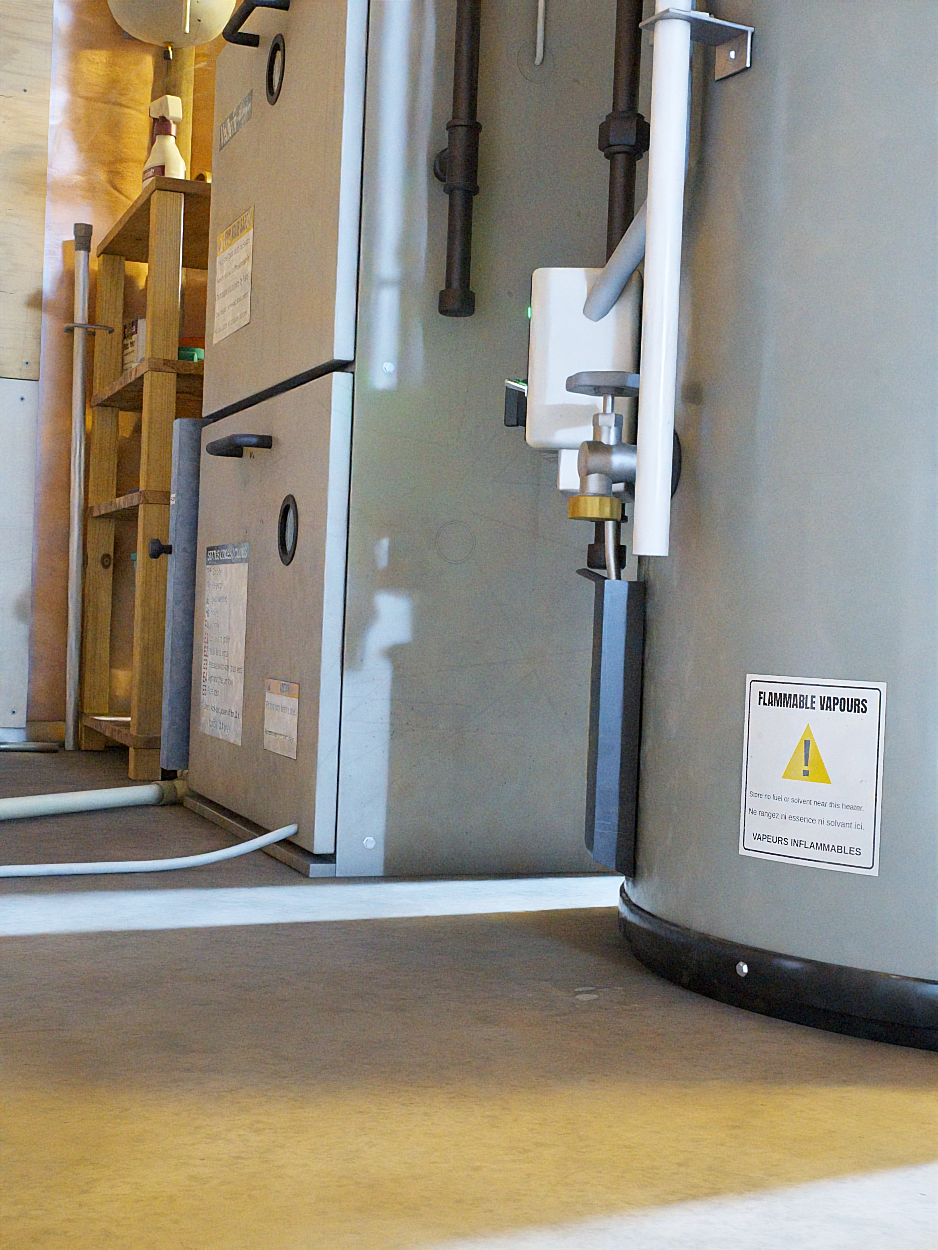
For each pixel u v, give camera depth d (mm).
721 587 1043
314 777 1469
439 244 1492
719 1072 875
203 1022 936
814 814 977
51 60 2635
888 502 951
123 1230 619
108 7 2688
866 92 964
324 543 1465
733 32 1034
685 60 1017
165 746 1988
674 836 1083
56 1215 632
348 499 1471
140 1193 659
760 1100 826
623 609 1146
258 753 1654
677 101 1015
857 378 964
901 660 945
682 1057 902
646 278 1022
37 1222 624
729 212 1048
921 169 942
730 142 1049
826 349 979
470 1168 705
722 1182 701
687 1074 868
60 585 2671
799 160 997
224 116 1896
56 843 1608
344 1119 767
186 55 2728
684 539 1084
